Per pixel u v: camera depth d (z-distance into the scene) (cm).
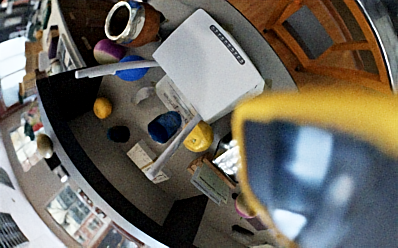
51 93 15.8
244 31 18.9
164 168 39.7
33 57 30.4
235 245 55.5
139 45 18.7
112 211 19.6
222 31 17.3
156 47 24.7
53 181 194.9
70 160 15.9
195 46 19.6
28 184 116.0
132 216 19.5
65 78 19.7
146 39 17.8
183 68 21.9
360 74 19.6
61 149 16.6
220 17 18.8
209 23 17.1
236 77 20.1
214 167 30.6
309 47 49.3
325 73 43.1
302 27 45.4
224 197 28.8
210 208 45.0
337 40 54.0
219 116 27.8
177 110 30.2
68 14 25.3
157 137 26.2
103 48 20.0
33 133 33.7
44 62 32.2
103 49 20.1
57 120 15.9
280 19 54.2
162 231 21.7
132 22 13.2
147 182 45.6
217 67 20.3
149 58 26.3
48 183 177.9
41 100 13.3
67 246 121.7
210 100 23.2
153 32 17.6
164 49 21.1
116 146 43.4
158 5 19.9
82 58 27.5
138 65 18.7
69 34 24.6
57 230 128.5
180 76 22.7
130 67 17.3
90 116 39.5
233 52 18.4
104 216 267.4
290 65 82.0
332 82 72.4
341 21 39.1
